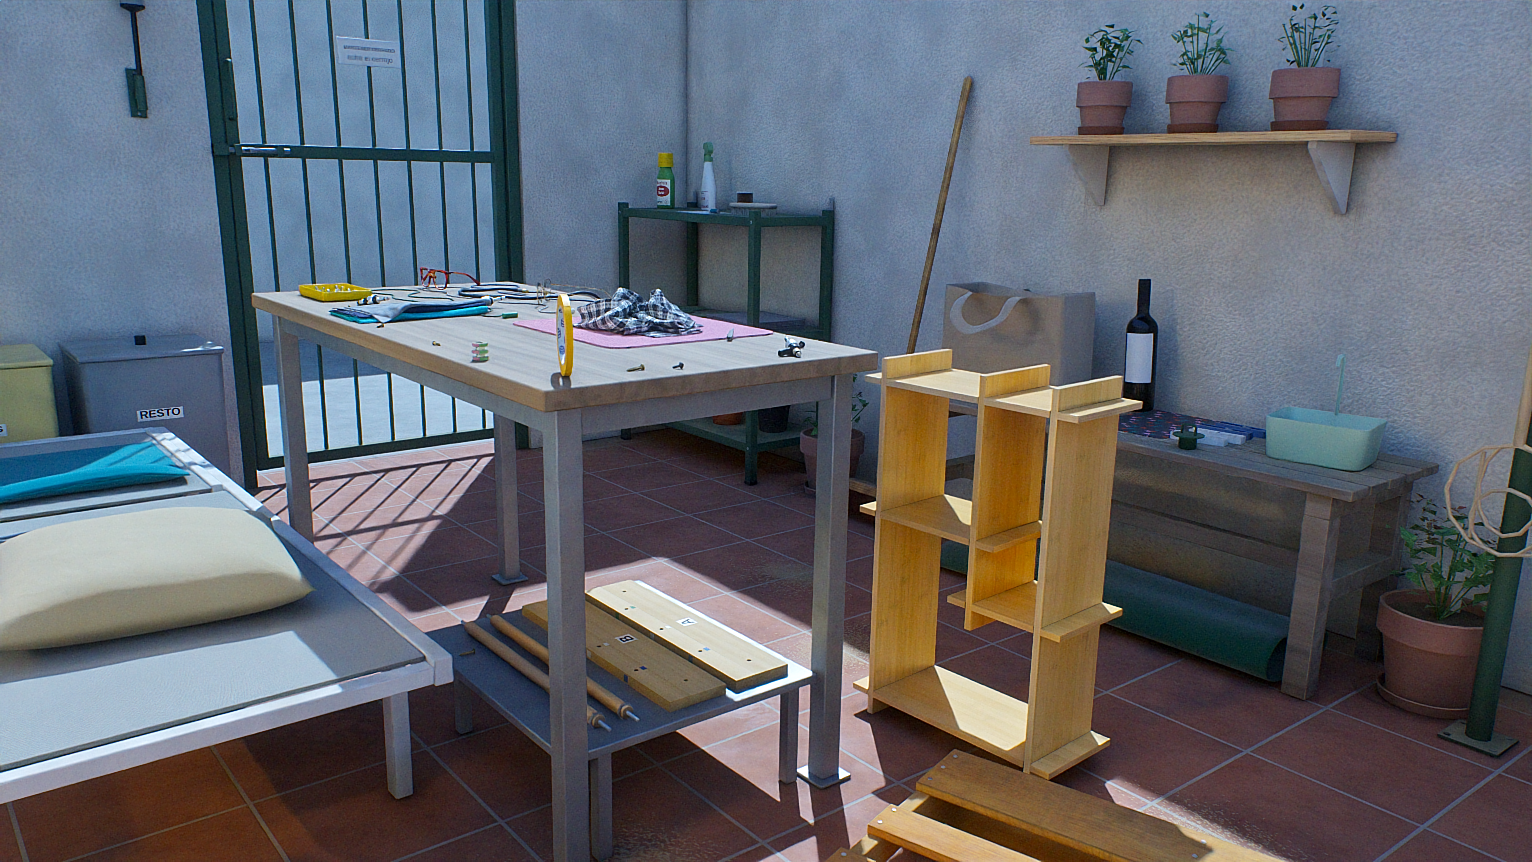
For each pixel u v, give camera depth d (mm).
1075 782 1998
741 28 4072
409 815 1863
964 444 3501
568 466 1532
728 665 1917
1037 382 2004
